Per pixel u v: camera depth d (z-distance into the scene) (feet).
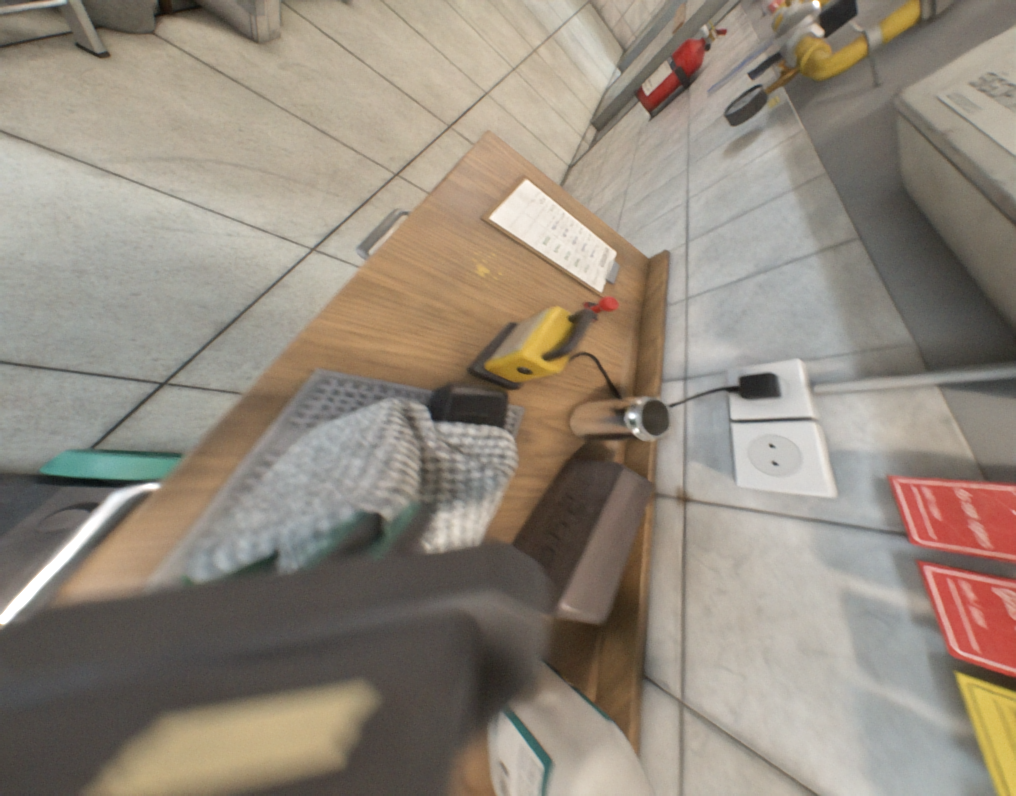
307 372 0.703
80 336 1.960
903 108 0.883
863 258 1.149
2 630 0.182
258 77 3.071
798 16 1.729
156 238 2.301
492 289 1.136
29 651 0.172
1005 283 0.718
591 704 0.701
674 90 3.926
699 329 1.548
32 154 2.030
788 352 1.164
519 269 1.261
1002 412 0.727
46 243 1.971
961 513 0.636
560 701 0.706
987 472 0.697
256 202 2.776
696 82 3.706
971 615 0.559
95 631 0.185
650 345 1.659
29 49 2.143
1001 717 0.502
